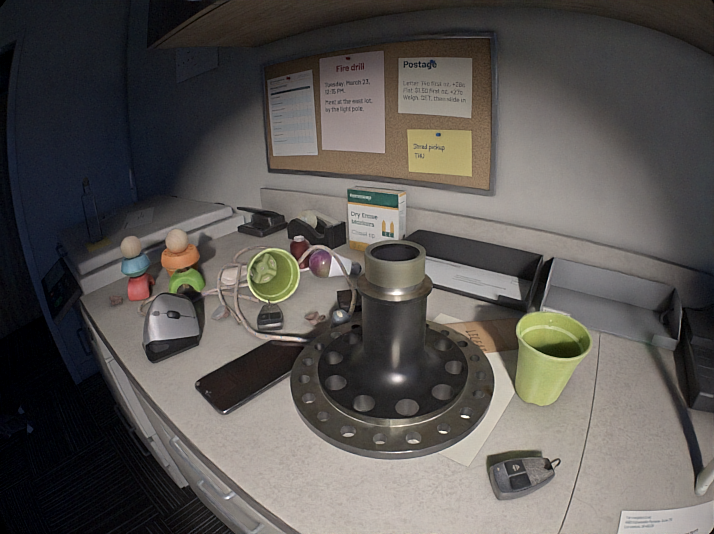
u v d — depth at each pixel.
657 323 0.459
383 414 0.281
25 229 1.172
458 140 0.652
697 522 0.109
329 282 0.678
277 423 0.364
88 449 1.137
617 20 0.372
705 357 0.310
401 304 0.278
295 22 0.655
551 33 0.467
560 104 0.517
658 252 0.486
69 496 0.846
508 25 0.508
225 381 0.413
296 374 0.344
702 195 0.389
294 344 0.489
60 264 0.846
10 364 1.531
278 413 0.378
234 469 0.302
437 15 0.576
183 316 0.493
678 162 0.407
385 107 0.715
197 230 0.954
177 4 0.499
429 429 0.273
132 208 1.147
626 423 0.301
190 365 0.452
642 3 0.251
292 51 0.808
